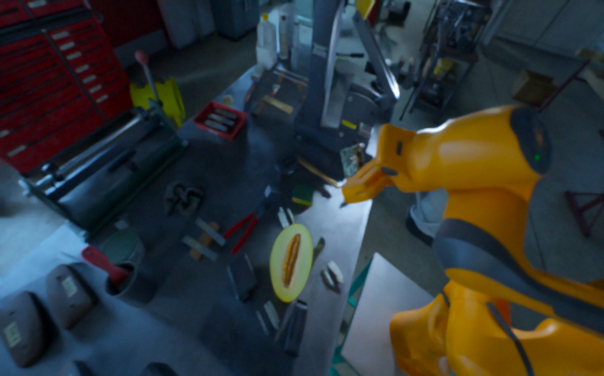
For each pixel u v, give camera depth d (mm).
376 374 663
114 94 1965
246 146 1042
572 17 4258
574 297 223
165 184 878
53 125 1678
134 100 1977
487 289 261
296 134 1111
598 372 319
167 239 749
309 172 975
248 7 3589
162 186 871
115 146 798
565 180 2378
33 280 644
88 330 587
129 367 552
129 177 801
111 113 2024
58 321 573
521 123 219
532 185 250
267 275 709
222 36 3694
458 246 269
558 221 2041
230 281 689
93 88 1836
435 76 2534
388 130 332
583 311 218
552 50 4638
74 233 722
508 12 4633
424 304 791
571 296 224
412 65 1273
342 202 882
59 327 586
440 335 531
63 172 681
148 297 623
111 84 1949
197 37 3557
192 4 3137
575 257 1834
